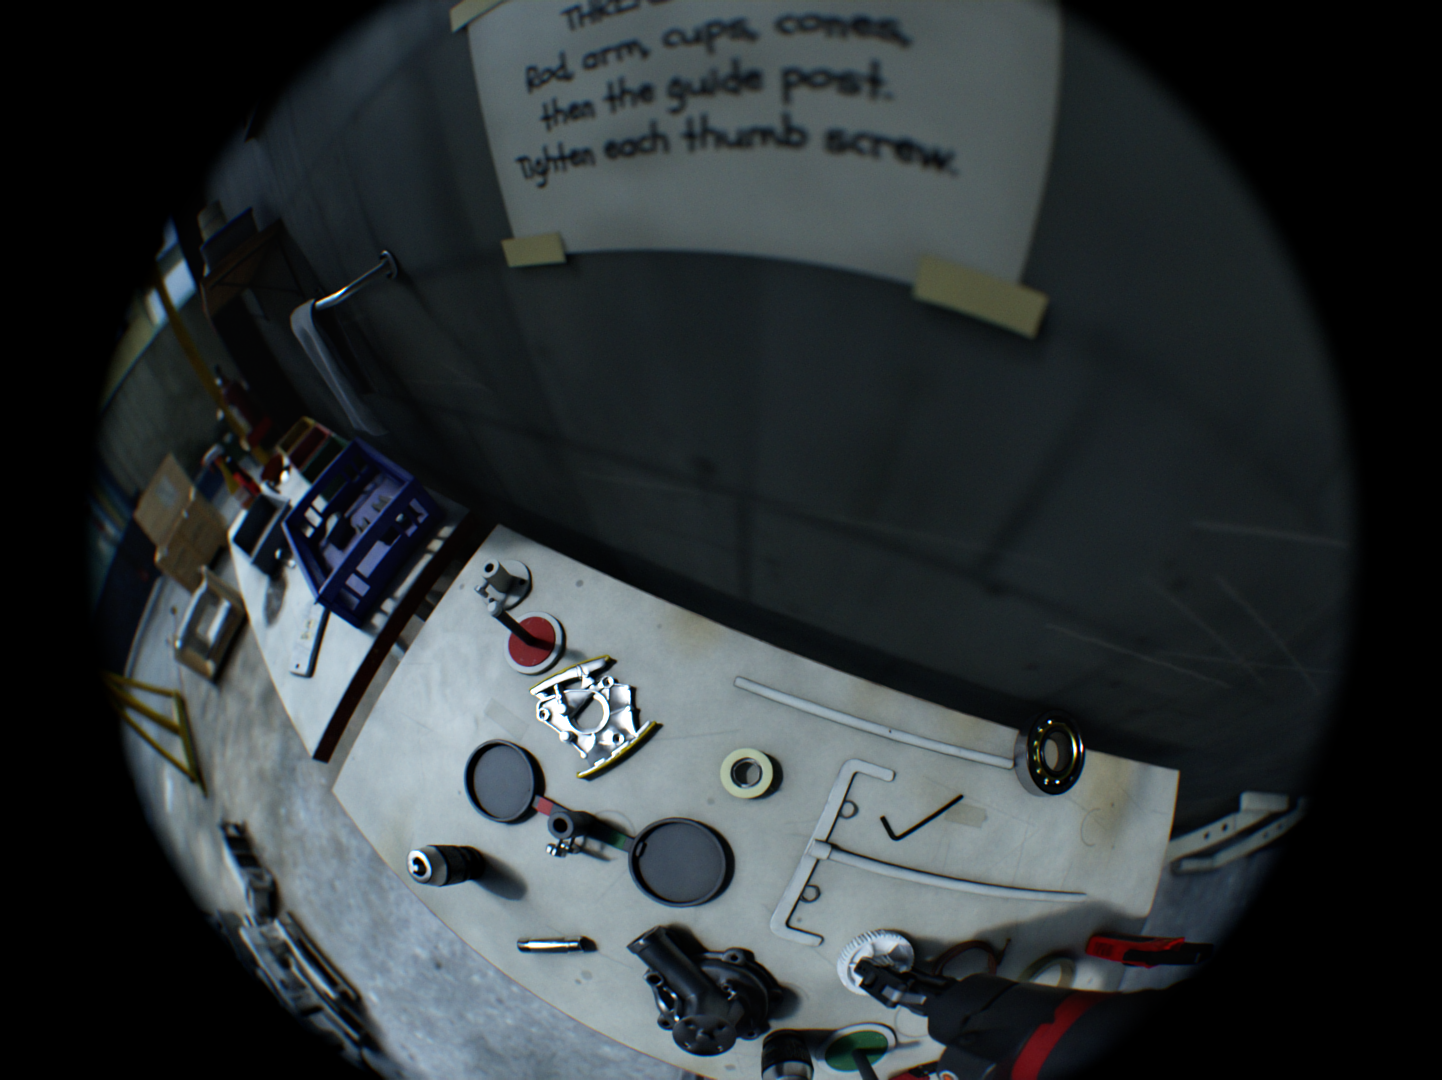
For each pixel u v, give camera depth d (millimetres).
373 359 443
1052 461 183
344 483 722
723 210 159
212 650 1104
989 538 250
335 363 325
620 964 275
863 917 299
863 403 221
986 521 241
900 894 309
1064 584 242
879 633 421
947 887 294
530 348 300
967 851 325
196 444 2018
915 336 174
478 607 536
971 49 52
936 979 178
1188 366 96
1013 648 331
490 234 212
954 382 183
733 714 446
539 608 532
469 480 630
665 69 100
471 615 528
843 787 383
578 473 433
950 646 379
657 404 296
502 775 398
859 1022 214
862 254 152
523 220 195
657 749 425
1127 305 101
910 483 250
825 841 356
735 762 404
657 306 225
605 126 132
